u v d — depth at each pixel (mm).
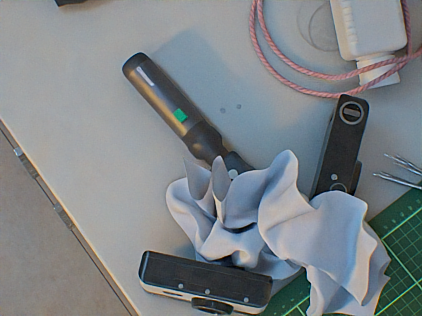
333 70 966
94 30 972
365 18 915
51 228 1691
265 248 891
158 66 964
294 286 910
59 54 966
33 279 1670
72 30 972
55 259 1678
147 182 936
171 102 924
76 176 936
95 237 922
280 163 872
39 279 1670
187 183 920
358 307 882
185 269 853
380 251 856
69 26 973
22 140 944
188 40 971
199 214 889
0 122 1736
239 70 964
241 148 945
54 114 951
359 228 861
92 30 972
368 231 872
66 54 966
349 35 917
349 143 885
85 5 978
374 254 858
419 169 923
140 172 938
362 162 944
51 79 959
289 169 859
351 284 869
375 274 855
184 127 920
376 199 935
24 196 1704
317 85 962
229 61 966
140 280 862
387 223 926
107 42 969
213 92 958
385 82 926
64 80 959
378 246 860
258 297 847
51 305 1659
